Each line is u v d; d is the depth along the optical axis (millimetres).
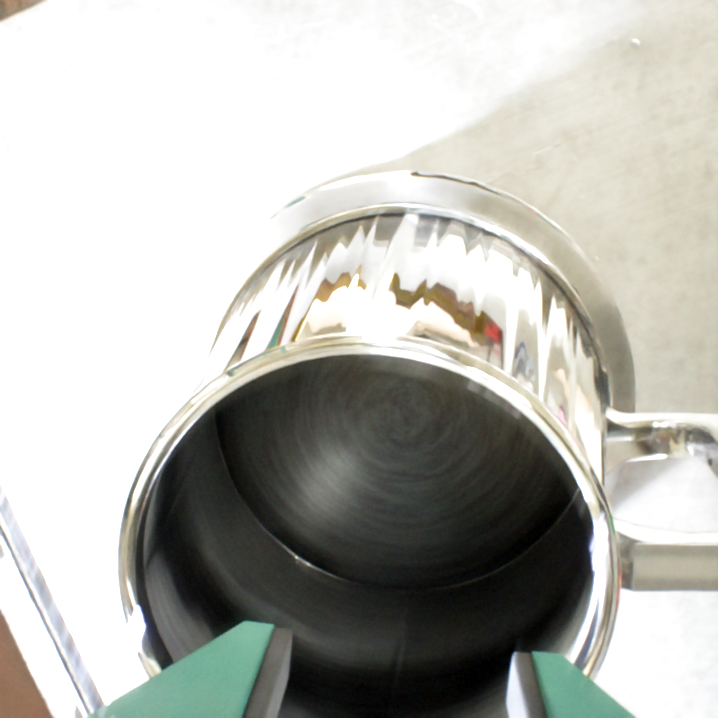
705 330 355
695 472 362
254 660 146
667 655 372
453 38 346
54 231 363
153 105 355
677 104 345
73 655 494
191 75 353
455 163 352
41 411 373
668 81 344
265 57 351
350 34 348
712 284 353
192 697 130
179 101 354
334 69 350
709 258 351
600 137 348
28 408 373
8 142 360
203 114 355
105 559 380
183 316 365
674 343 356
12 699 1273
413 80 349
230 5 349
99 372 370
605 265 354
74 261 364
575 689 147
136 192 360
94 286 365
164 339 366
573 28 343
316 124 353
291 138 354
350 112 352
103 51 353
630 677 374
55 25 353
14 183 362
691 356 357
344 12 347
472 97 349
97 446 374
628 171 349
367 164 354
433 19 346
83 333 368
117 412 371
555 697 143
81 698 492
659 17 341
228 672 140
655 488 364
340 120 352
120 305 366
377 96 350
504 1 343
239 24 349
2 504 485
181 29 351
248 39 350
